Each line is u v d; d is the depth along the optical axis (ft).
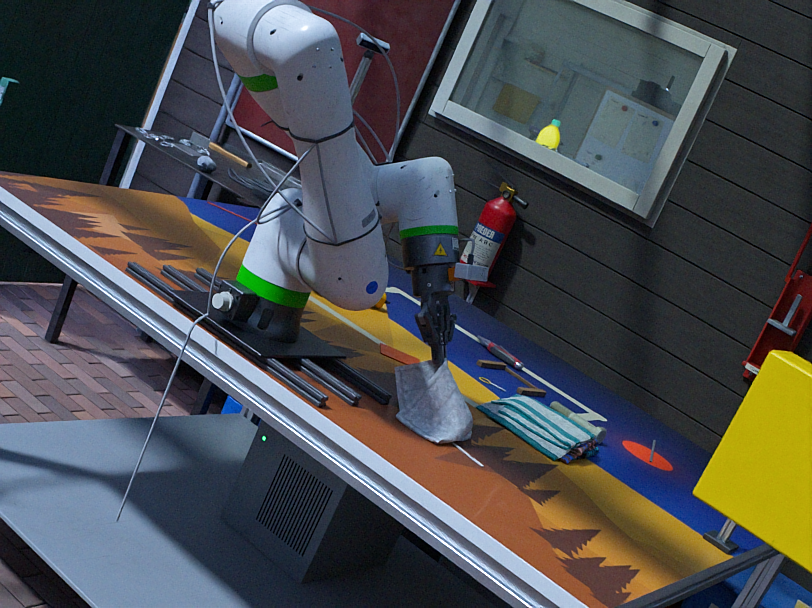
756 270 10.903
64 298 13.880
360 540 9.724
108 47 14.327
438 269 6.765
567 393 9.108
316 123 5.765
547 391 8.906
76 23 13.747
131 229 8.385
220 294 6.819
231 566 9.236
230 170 12.830
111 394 13.441
